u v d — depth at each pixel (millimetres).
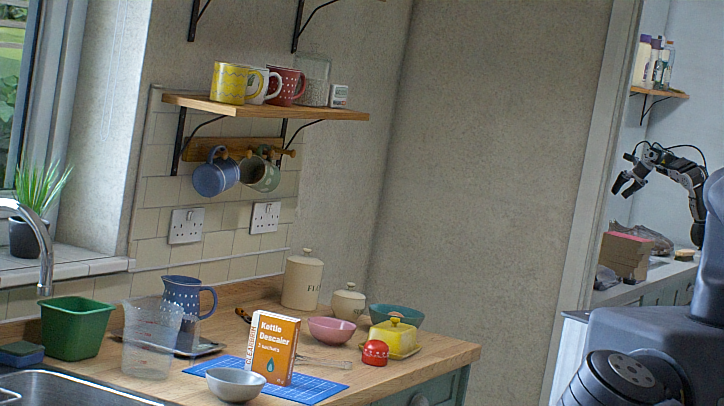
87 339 3008
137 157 3313
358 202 4468
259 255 3929
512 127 4421
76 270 3115
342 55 4162
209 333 3456
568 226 4360
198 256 3634
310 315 3863
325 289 4378
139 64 3261
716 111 7426
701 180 5050
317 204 4211
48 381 2884
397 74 4540
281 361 3060
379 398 3265
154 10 3256
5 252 3139
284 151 3804
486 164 4461
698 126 7467
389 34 4425
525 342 4431
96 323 3019
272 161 3888
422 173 4551
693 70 7467
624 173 5215
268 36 3750
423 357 3586
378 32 4351
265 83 3458
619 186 5247
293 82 3561
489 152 4456
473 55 4465
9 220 3096
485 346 4486
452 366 3670
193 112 3475
